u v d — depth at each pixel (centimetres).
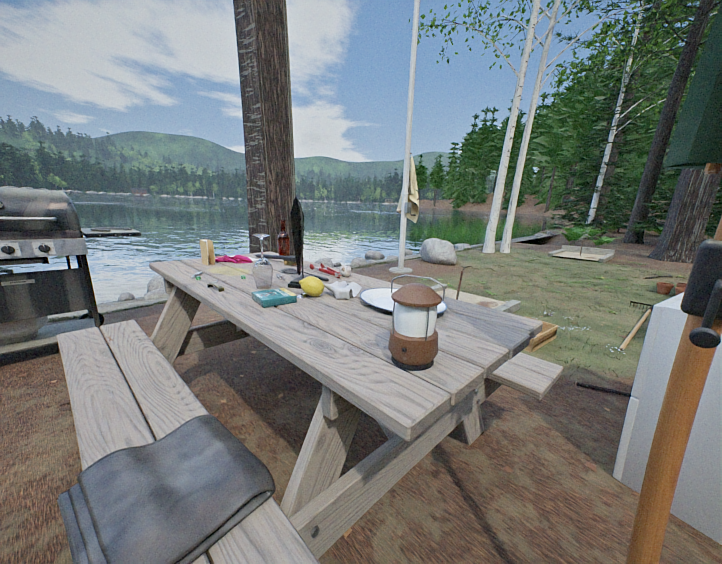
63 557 106.1
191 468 78.8
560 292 423.8
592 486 133.6
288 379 200.0
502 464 141.1
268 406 173.9
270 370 209.9
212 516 66.6
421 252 631.3
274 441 149.5
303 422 162.2
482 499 124.6
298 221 134.5
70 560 105.1
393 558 103.9
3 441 152.3
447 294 385.7
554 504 124.7
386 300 120.4
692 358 54.9
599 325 310.4
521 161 712.2
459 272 527.8
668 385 58.5
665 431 59.1
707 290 51.3
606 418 175.4
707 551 114.9
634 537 66.1
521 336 92.7
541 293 416.0
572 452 150.3
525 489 129.9
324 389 73.1
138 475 74.6
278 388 190.4
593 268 596.7
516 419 170.3
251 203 326.0
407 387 65.2
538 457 146.1
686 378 55.8
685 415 56.9
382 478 93.8
